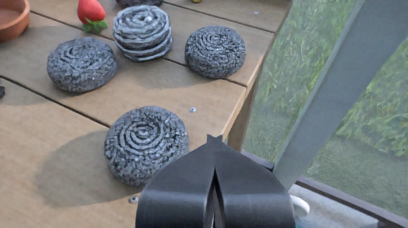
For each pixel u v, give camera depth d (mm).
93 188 231
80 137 265
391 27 437
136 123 234
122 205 222
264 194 71
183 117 282
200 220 67
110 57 308
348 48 496
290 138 812
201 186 76
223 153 107
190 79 320
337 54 518
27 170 242
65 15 408
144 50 321
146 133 226
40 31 381
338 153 1207
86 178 237
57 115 283
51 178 237
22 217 216
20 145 258
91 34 376
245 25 398
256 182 78
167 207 69
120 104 293
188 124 276
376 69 501
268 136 1264
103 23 381
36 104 292
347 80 549
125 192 229
